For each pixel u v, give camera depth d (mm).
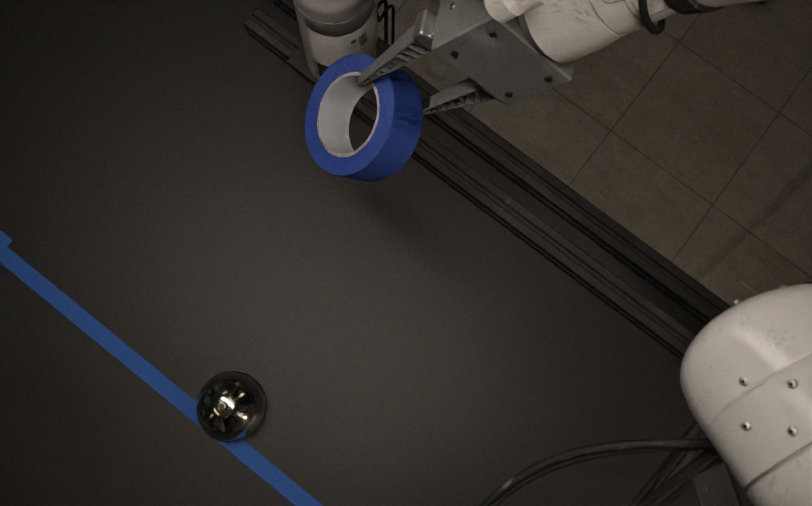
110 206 991
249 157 1009
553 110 1862
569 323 974
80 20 1043
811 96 1887
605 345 970
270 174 1005
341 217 995
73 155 1003
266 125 1019
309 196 1000
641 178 1832
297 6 830
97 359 950
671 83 1884
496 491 466
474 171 981
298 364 955
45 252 976
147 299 967
